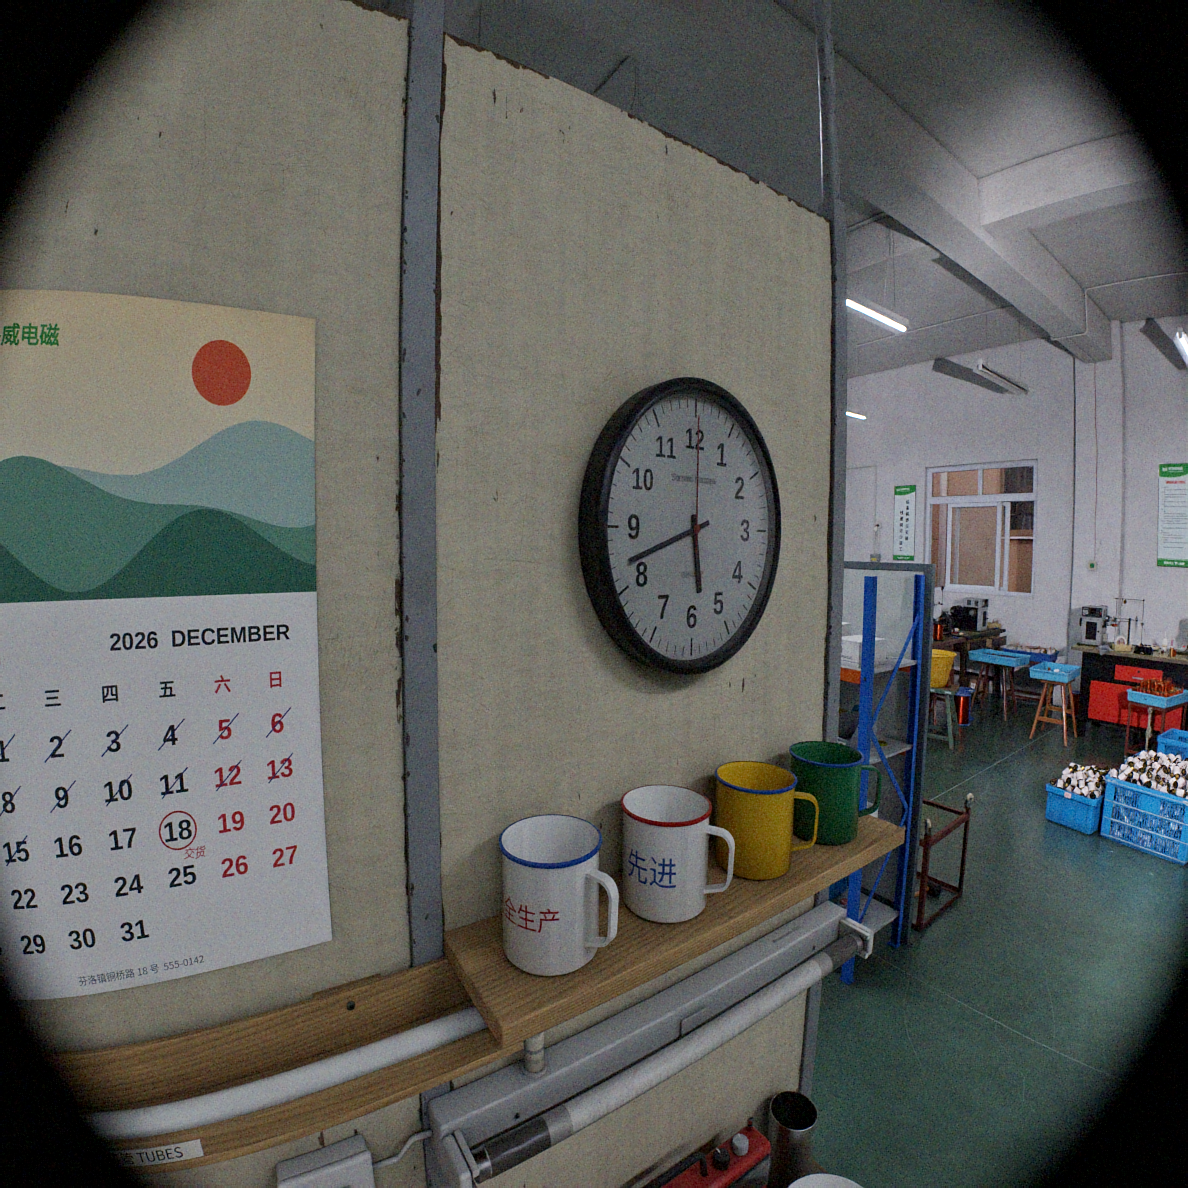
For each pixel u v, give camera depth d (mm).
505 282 543
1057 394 6463
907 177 3211
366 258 473
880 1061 1943
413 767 514
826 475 824
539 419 571
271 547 445
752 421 678
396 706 509
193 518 413
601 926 556
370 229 473
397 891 517
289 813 461
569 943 485
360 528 485
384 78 468
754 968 734
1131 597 5884
